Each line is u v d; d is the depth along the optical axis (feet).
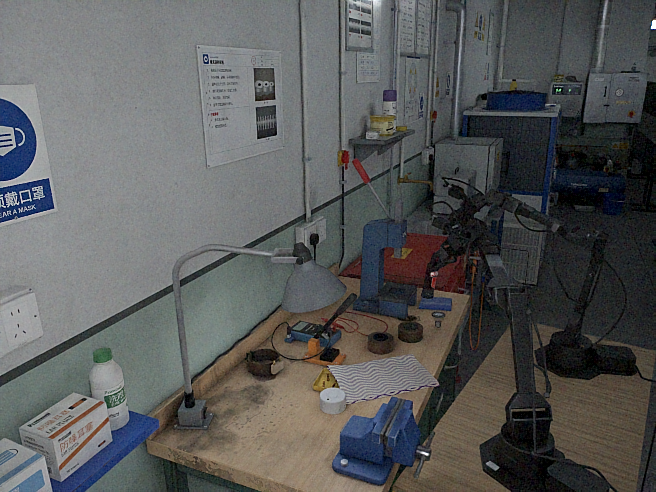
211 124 4.559
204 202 4.626
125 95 3.658
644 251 17.012
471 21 15.249
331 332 5.724
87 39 3.320
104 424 3.296
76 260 3.441
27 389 3.217
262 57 5.182
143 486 4.319
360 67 7.616
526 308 4.233
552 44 22.419
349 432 3.928
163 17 3.906
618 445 4.405
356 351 5.544
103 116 3.505
